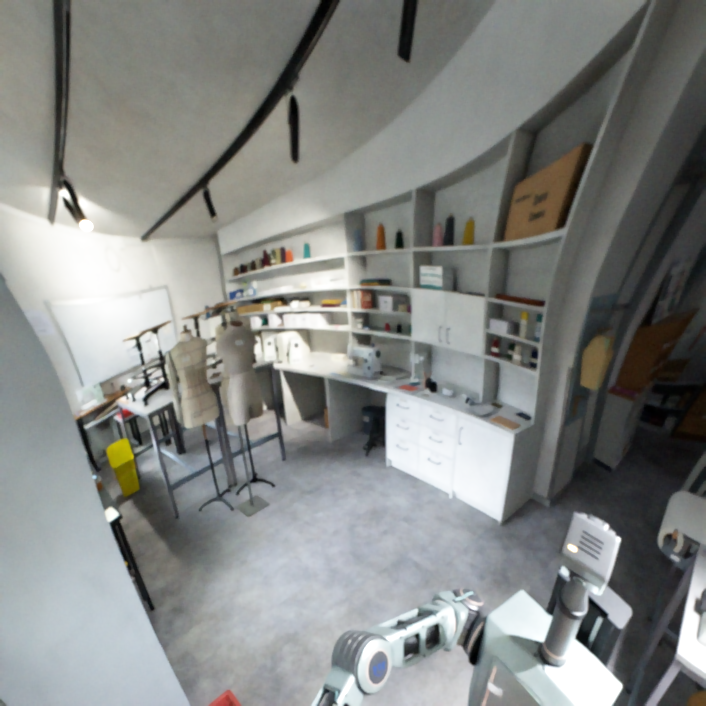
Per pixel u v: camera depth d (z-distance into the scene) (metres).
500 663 0.788
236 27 1.614
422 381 3.151
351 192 2.572
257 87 1.840
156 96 1.914
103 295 3.918
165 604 2.744
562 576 0.765
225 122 2.039
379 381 3.328
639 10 1.547
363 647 0.683
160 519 3.554
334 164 2.567
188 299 4.679
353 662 0.681
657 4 1.536
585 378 2.356
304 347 4.488
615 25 1.576
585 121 1.800
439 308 2.670
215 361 3.448
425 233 2.474
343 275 3.451
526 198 1.851
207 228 3.891
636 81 1.648
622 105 1.646
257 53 1.699
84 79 1.913
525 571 2.698
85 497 0.668
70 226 3.548
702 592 1.108
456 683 2.148
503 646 0.786
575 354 2.256
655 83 1.686
